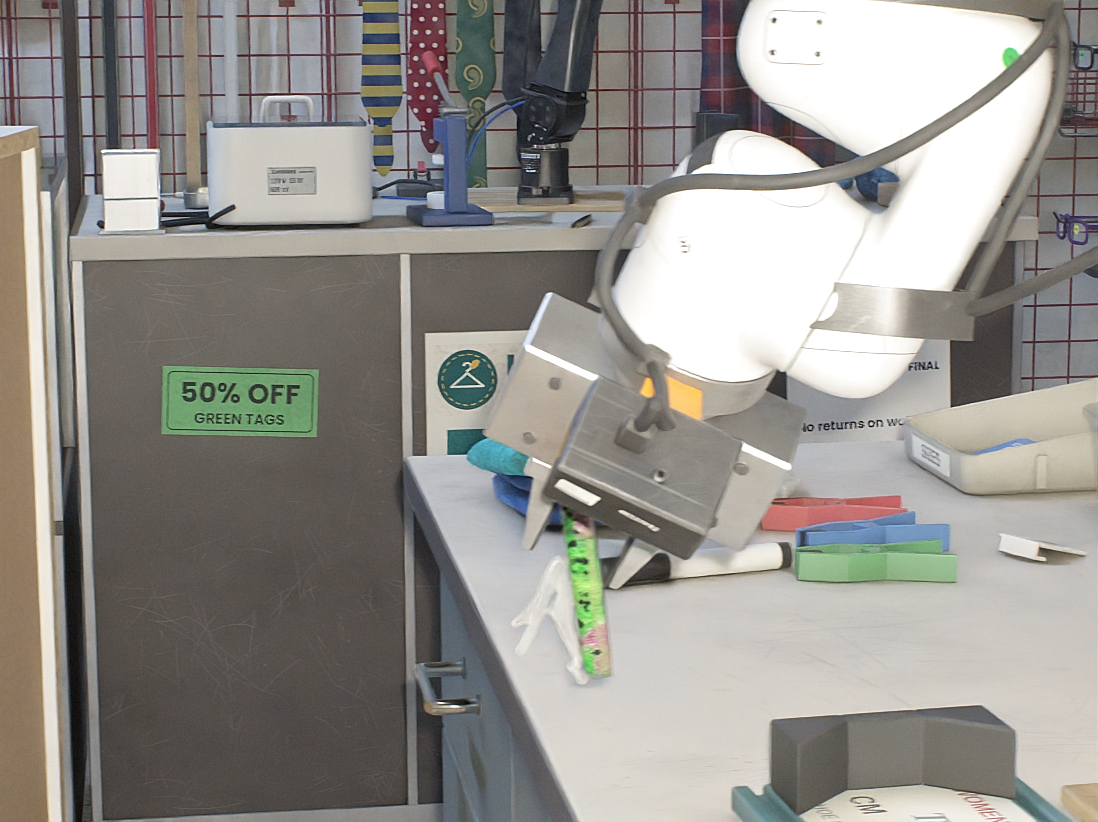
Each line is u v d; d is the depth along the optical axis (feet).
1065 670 4.770
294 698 10.867
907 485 6.385
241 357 10.586
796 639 4.989
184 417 10.593
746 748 4.320
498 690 4.899
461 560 5.636
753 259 3.423
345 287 10.597
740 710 4.532
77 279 10.426
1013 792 3.896
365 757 10.956
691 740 4.364
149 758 10.823
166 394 10.566
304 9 16.943
